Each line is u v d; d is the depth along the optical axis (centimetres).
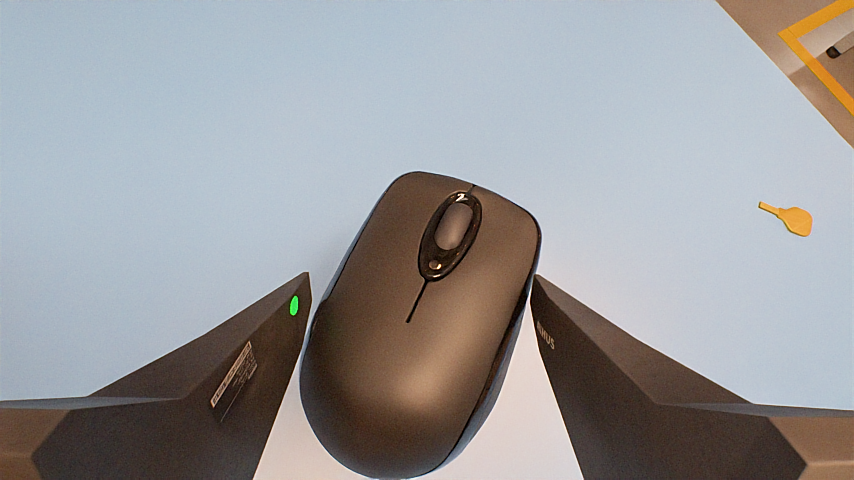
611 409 8.3
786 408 6.1
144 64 29.4
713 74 32.7
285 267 25.9
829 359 26.6
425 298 11.4
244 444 9.0
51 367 23.3
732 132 31.2
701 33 33.8
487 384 11.2
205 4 31.2
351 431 10.5
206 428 7.6
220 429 8.1
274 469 22.7
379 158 28.5
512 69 31.4
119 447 5.7
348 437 10.6
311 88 29.7
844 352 26.8
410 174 14.5
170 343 24.2
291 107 29.2
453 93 30.4
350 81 30.1
